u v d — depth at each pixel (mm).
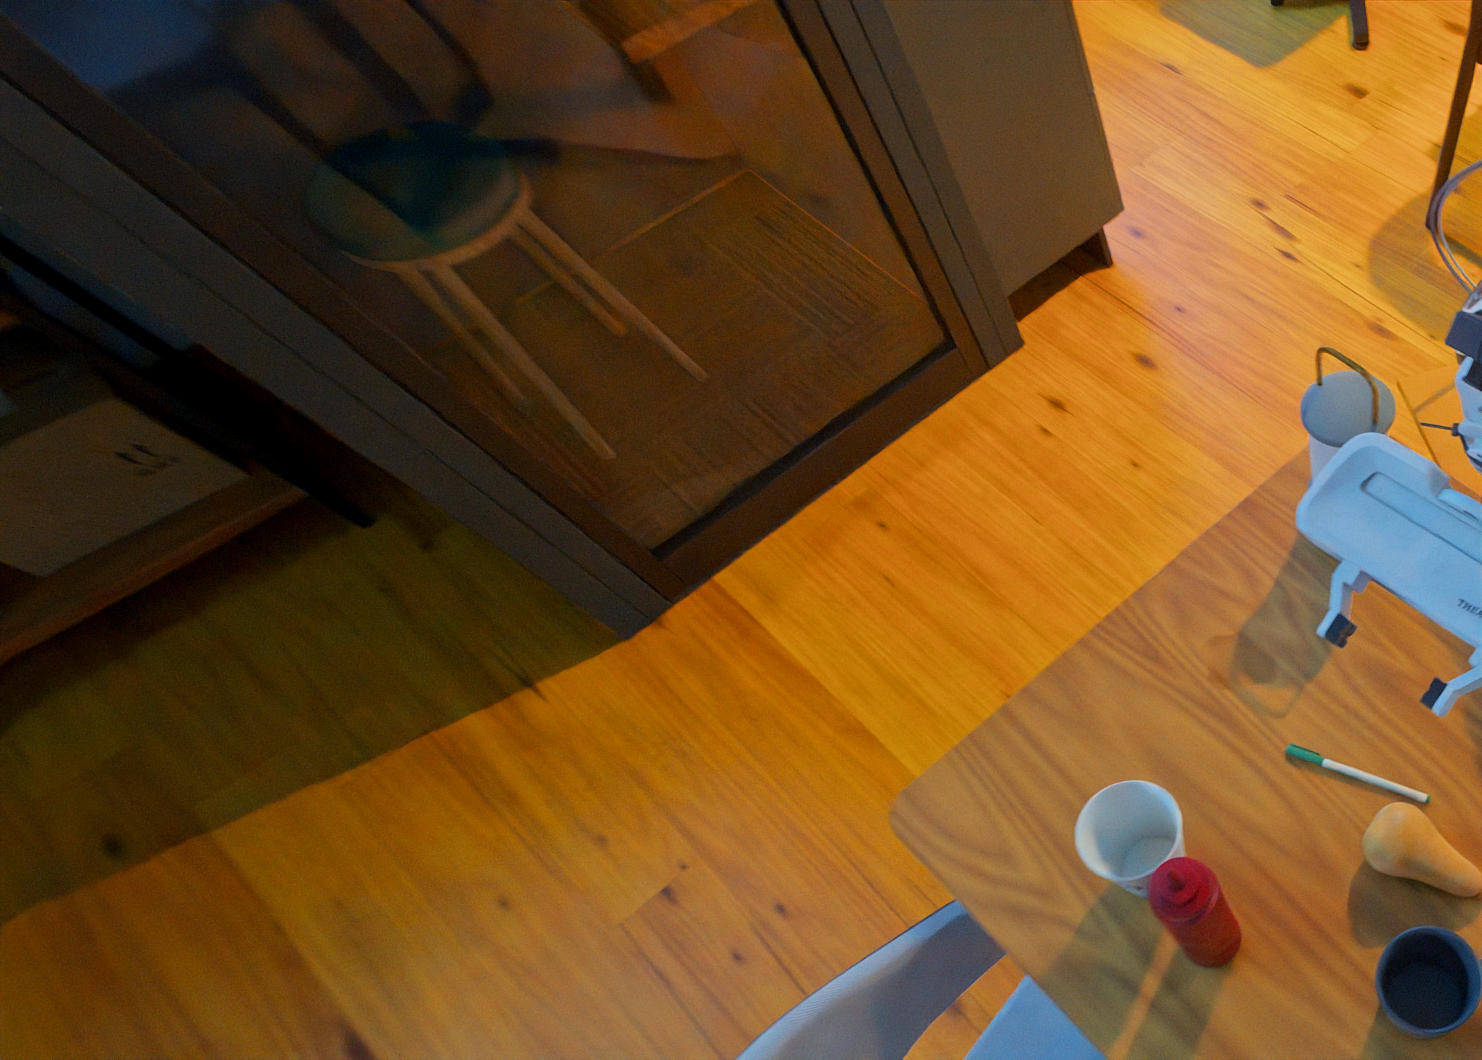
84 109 1107
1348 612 604
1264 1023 863
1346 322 2233
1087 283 2306
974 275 2012
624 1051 1596
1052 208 2104
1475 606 555
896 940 948
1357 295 2268
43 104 1088
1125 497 2039
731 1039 1599
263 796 1801
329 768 1821
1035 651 1890
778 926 1676
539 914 1695
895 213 1808
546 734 1840
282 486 1929
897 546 2002
